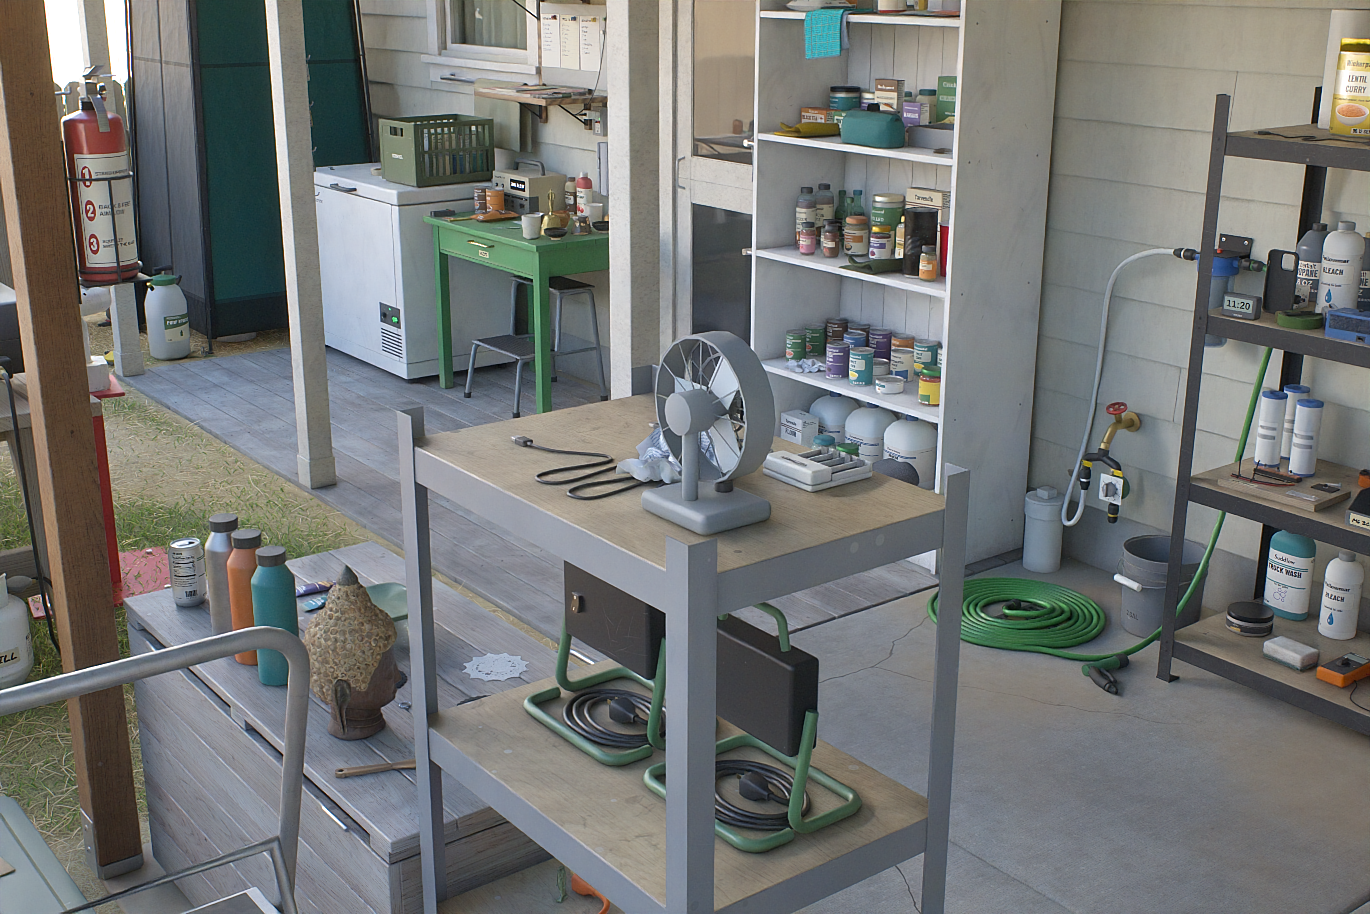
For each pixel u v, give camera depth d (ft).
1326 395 13.666
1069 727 12.795
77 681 5.061
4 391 13.221
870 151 15.531
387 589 9.740
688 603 5.266
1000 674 13.736
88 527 9.968
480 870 7.819
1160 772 12.095
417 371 22.783
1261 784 11.926
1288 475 12.924
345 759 8.152
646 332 12.718
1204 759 12.295
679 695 5.405
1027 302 15.747
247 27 24.063
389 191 22.051
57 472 9.765
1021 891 10.542
